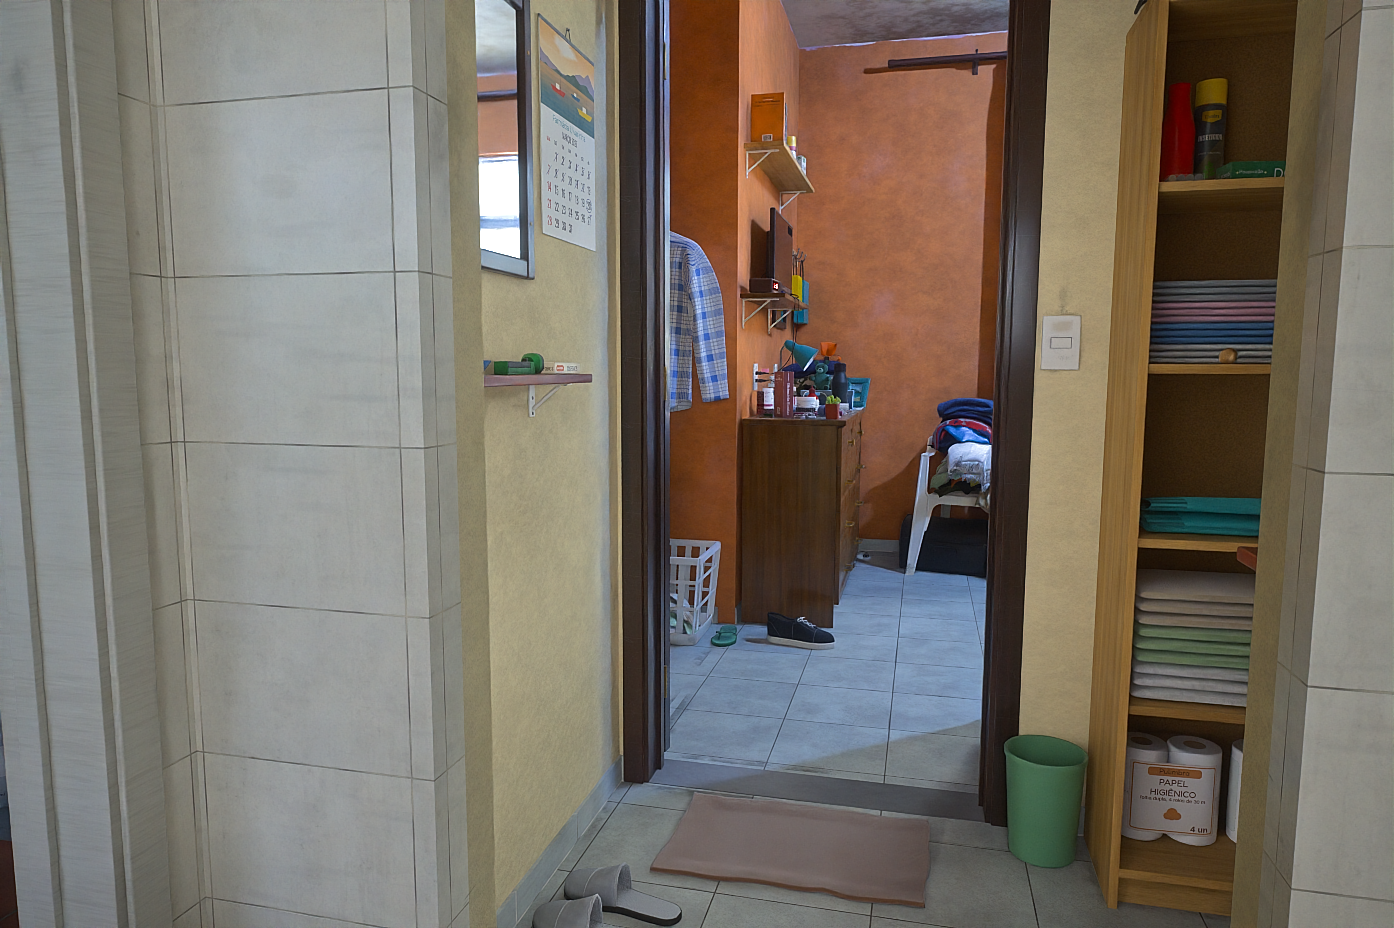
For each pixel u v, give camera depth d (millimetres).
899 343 5238
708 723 2776
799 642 3529
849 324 5295
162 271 1084
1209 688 1778
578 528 2052
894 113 5109
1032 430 2051
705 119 3654
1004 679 2115
